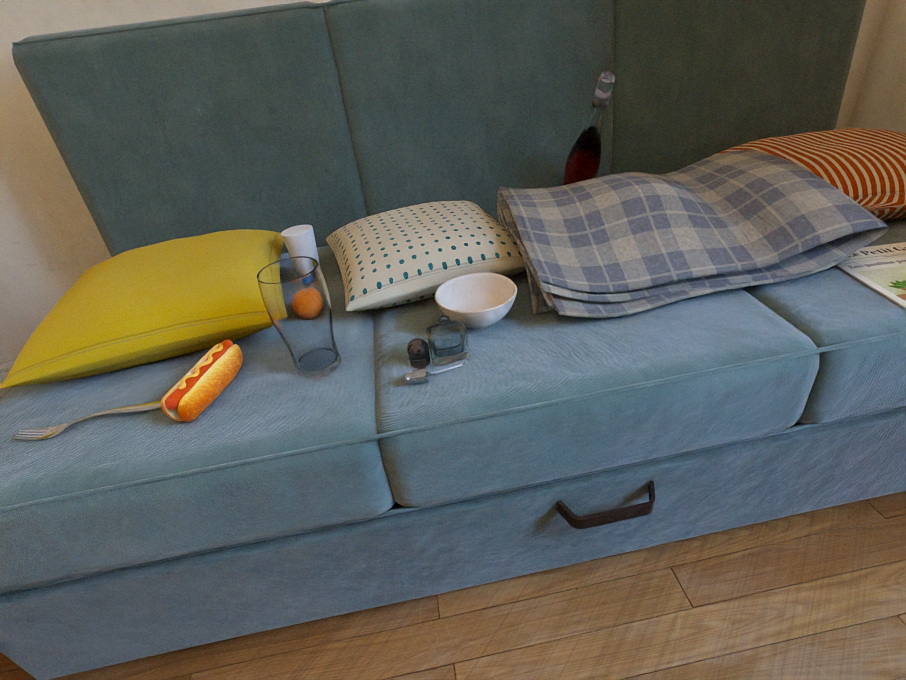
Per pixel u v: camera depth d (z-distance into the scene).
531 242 0.826
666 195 0.864
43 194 1.295
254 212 1.173
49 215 1.324
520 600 0.873
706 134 1.243
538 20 1.070
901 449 0.830
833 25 1.164
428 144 1.159
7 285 1.404
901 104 1.378
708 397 0.681
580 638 0.809
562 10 1.067
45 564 0.653
